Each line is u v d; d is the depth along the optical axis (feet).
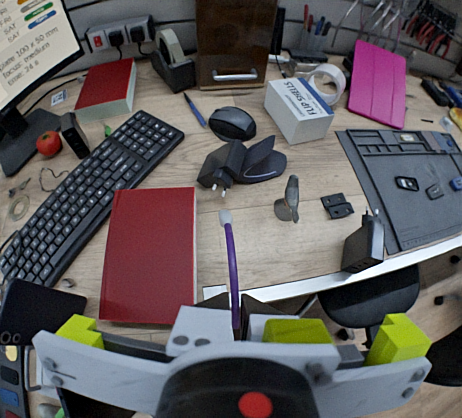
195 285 1.084
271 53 2.040
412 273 2.155
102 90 1.539
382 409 0.223
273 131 1.567
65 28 1.244
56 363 0.217
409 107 1.873
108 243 1.024
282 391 0.165
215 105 1.668
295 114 1.331
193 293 0.947
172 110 1.635
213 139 1.512
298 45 2.078
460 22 1.488
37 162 1.408
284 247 1.203
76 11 1.372
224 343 0.214
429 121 1.788
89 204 1.197
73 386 0.225
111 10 1.475
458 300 3.499
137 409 0.226
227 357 0.200
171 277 0.972
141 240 1.039
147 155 1.358
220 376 0.177
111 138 1.422
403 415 2.583
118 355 0.223
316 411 0.164
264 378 0.175
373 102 1.674
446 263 3.882
